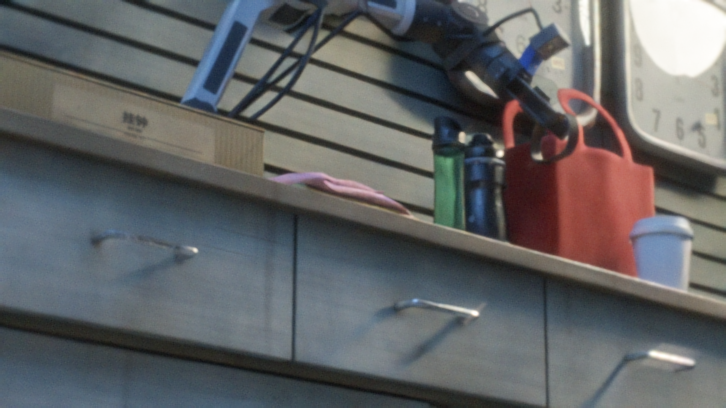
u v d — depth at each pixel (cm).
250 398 175.4
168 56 223.9
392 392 188.9
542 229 232.9
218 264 173.9
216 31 215.3
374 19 224.2
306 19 222.6
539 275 206.9
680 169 294.4
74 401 161.1
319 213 182.7
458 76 253.9
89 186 165.2
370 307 187.0
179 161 171.2
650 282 233.1
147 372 167.4
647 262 233.7
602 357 212.0
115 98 170.9
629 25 284.8
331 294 183.5
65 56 211.6
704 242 294.5
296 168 233.7
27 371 158.3
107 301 163.7
